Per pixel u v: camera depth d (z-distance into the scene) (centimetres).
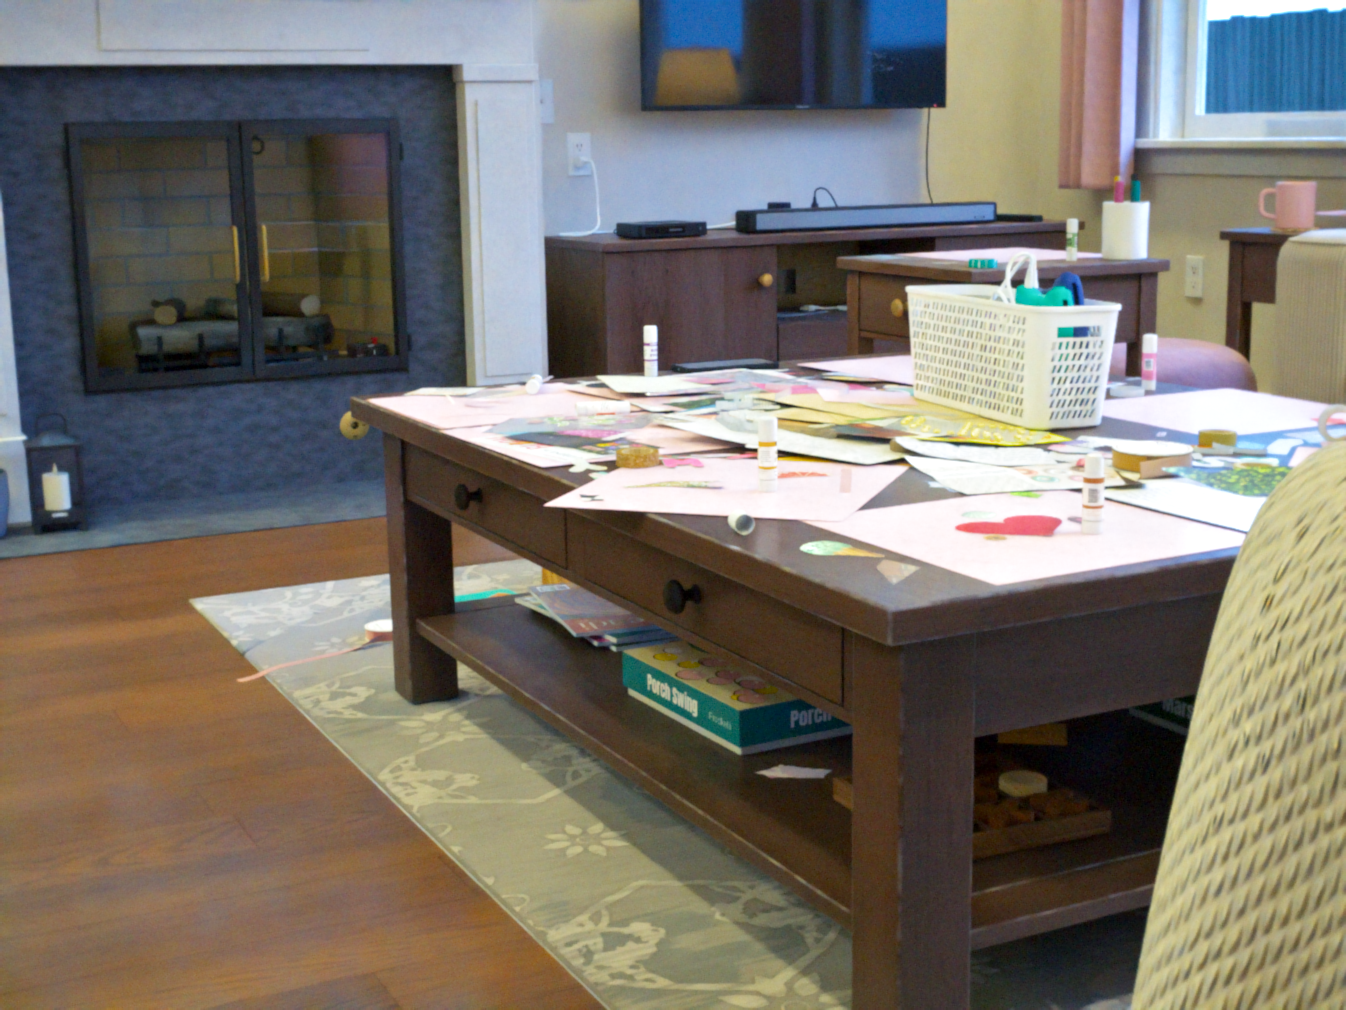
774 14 497.9
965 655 151.1
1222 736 83.2
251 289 422.3
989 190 557.0
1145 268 339.3
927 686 149.9
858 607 146.6
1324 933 80.2
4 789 236.8
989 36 547.6
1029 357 221.6
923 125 542.5
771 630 168.6
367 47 420.3
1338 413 233.5
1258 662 82.1
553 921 192.6
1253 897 81.3
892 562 157.5
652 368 279.9
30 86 395.5
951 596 145.8
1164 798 188.2
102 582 347.8
